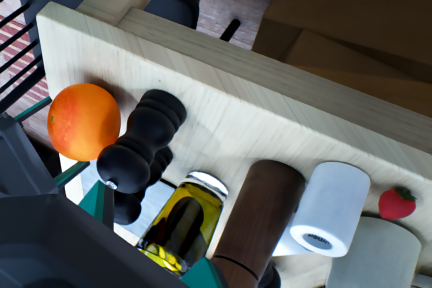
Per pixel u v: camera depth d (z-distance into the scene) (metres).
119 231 0.908
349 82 0.689
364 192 0.354
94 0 0.525
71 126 0.465
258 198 0.400
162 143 0.434
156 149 0.434
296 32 0.851
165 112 0.434
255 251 0.374
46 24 0.490
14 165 0.466
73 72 0.533
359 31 0.808
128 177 0.401
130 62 0.446
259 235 0.380
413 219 0.367
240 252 0.375
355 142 0.353
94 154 0.481
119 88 0.496
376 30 0.803
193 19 0.715
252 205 0.398
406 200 0.338
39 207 0.094
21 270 0.079
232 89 0.397
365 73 0.774
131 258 0.093
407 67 0.768
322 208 0.346
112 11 0.510
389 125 0.402
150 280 0.091
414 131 0.396
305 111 0.375
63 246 0.082
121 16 0.520
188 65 0.419
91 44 0.465
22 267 0.079
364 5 0.847
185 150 0.508
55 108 0.489
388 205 0.344
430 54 0.750
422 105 0.624
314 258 0.511
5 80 2.514
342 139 0.355
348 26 0.820
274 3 0.891
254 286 0.365
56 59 0.535
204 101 0.420
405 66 0.768
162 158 0.518
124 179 0.403
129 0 0.519
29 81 1.154
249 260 0.370
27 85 1.150
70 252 0.082
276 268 0.591
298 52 0.800
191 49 0.483
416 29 0.789
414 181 0.336
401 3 0.834
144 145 0.418
